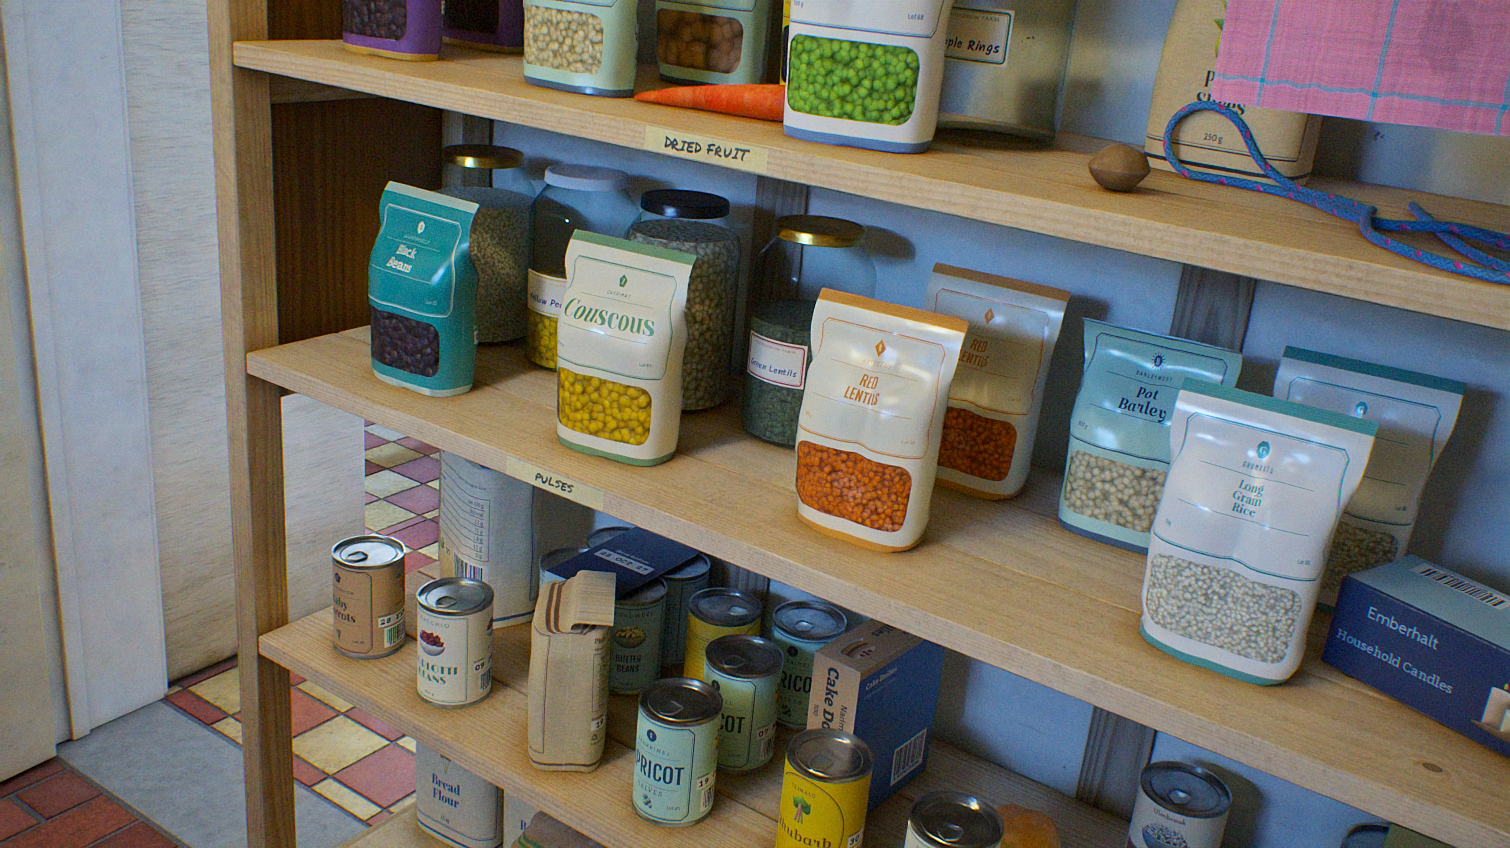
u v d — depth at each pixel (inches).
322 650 56.65
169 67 97.19
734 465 46.41
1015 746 52.80
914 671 49.09
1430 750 33.05
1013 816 46.93
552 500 64.39
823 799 44.18
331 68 46.15
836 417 40.42
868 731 47.46
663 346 43.96
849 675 46.04
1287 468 34.44
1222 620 35.30
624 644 54.56
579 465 45.19
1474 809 30.83
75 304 94.88
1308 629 38.60
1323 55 27.70
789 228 46.40
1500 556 41.20
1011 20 38.61
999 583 39.62
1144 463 41.53
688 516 42.11
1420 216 34.41
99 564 101.97
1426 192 39.60
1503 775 32.28
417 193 49.89
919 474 40.03
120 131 94.20
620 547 58.30
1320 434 34.03
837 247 46.21
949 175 34.80
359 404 49.62
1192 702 34.19
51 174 91.02
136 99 95.79
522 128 59.83
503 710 53.64
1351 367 38.96
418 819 67.03
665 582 55.78
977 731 53.65
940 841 41.56
